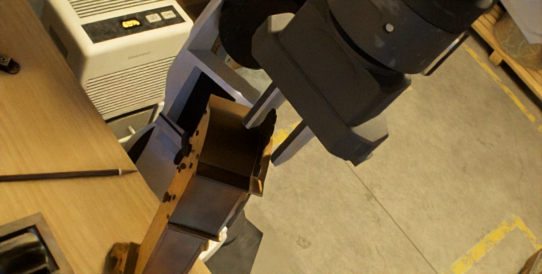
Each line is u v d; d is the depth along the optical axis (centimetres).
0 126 77.2
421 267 213.9
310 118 45.2
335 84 43.6
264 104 49.1
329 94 44.1
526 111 306.6
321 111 44.5
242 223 171.7
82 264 70.7
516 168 272.6
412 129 258.4
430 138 259.7
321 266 197.7
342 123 43.9
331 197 217.4
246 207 200.4
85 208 75.3
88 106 85.0
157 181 109.7
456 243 228.0
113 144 82.9
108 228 75.0
